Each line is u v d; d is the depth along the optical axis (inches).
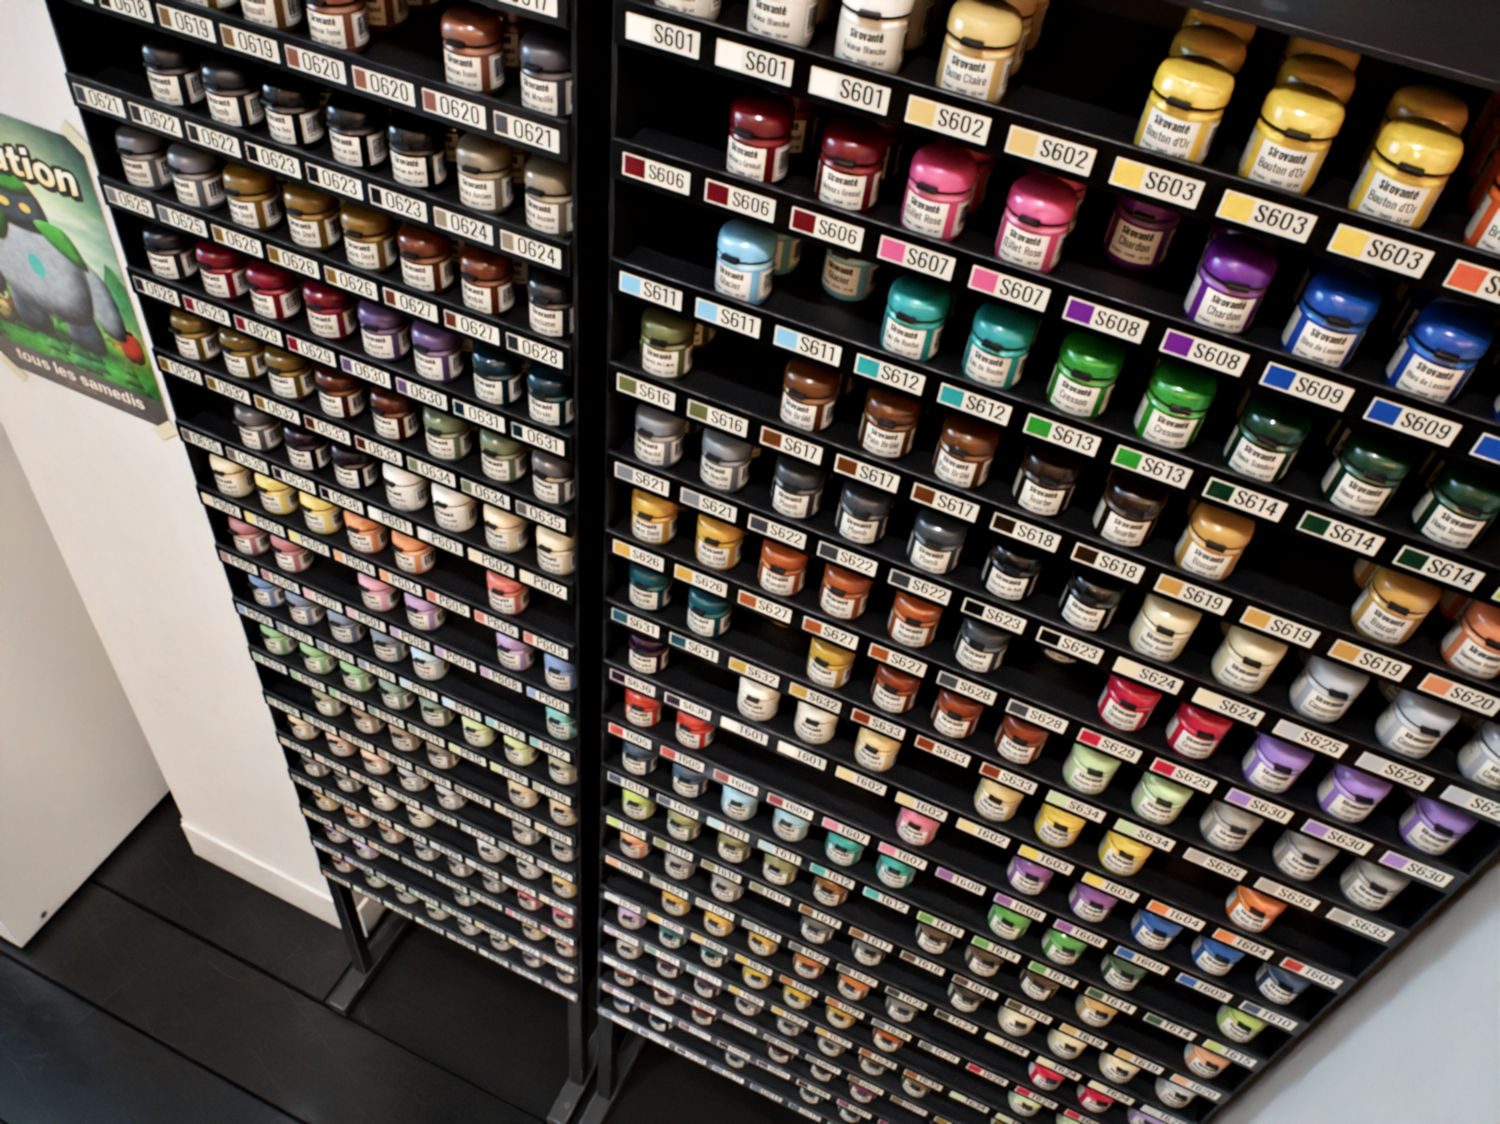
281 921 73.05
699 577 33.58
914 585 30.29
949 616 33.53
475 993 71.23
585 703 41.43
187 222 32.80
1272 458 24.23
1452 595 26.65
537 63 25.32
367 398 37.35
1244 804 30.47
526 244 28.27
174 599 53.92
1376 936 31.63
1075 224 25.08
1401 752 27.69
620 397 31.35
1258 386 22.95
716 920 47.35
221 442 39.23
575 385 30.92
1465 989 29.80
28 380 46.83
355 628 44.96
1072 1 26.33
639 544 33.73
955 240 24.67
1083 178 21.75
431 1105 66.66
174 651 57.55
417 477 37.37
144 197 32.87
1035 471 27.01
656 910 48.47
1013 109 21.57
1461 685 25.42
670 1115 67.61
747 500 31.63
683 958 50.29
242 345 36.31
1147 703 30.30
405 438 36.04
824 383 27.98
